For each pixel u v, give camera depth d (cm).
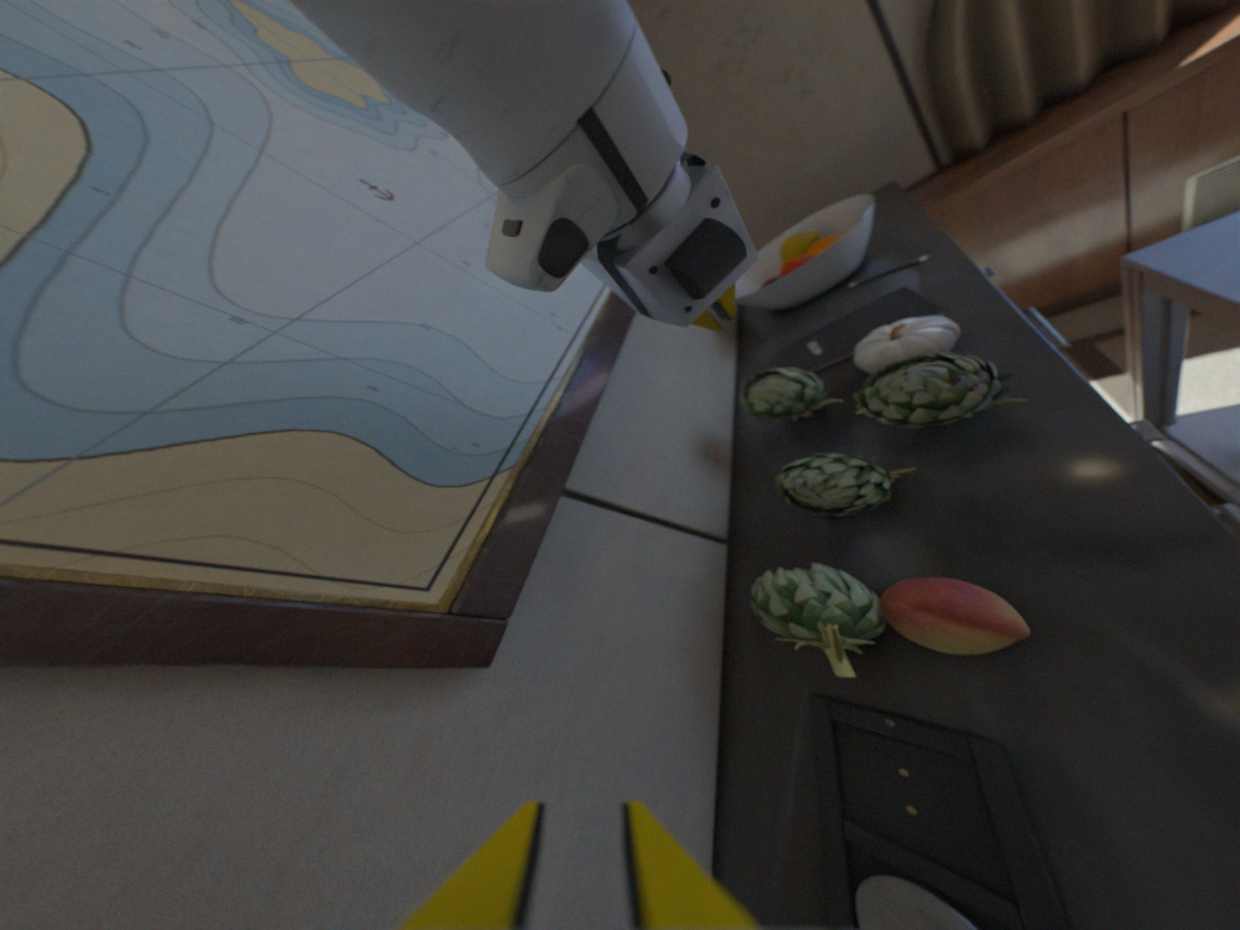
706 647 40.3
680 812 31.0
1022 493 31.7
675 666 36.6
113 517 17.1
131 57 25.3
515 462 32.0
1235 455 63.2
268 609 18.1
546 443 33.0
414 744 22.0
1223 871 17.7
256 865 17.0
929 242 58.9
